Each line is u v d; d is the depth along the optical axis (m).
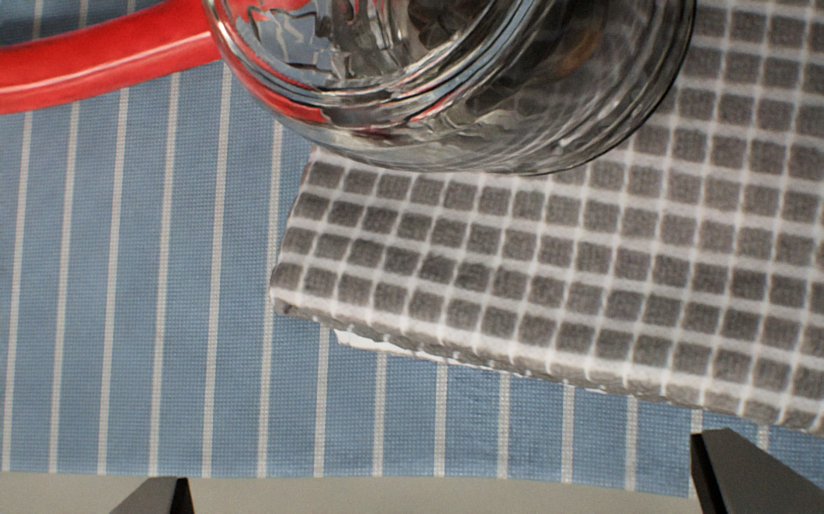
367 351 0.542
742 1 0.425
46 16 0.616
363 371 0.541
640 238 0.434
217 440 0.559
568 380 0.446
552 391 0.514
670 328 0.424
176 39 0.529
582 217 0.440
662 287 0.429
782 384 0.414
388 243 0.460
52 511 0.584
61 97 0.557
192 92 0.584
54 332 0.593
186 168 0.580
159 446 0.568
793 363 0.414
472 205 0.457
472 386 0.525
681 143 0.429
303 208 0.472
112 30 0.542
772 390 0.414
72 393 0.586
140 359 0.576
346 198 0.472
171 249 0.578
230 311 0.565
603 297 0.433
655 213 0.433
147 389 0.573
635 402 0.502
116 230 0.589
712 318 0.421
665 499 0.495
